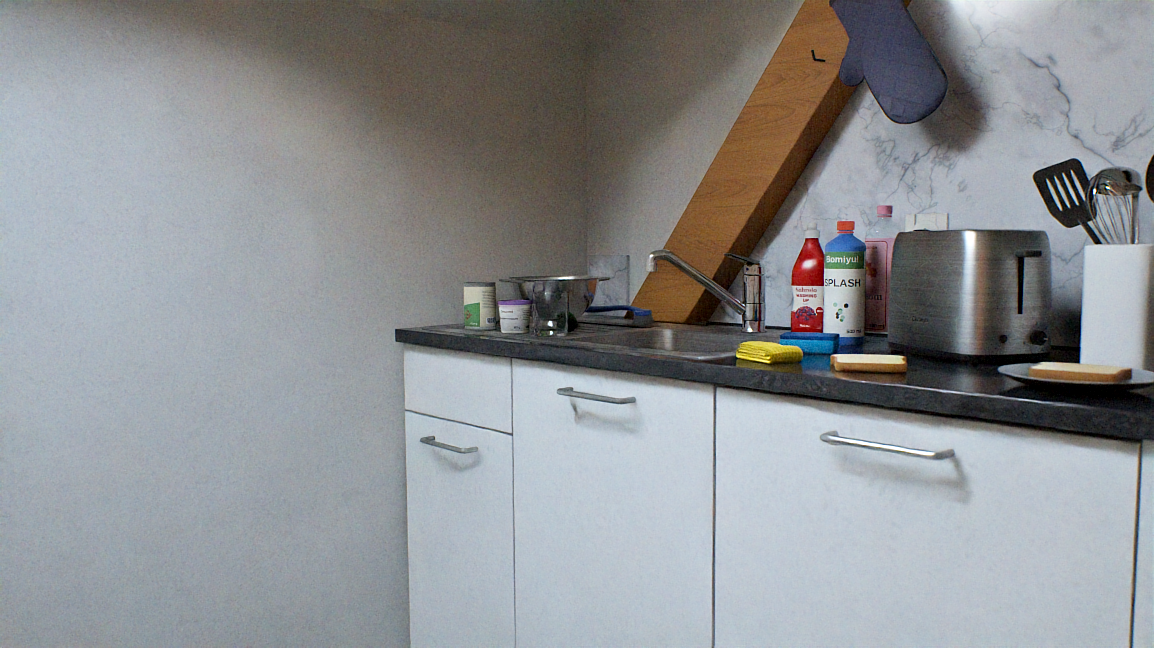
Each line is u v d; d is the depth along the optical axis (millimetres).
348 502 2129
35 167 1668
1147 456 1048
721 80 2200
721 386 1498
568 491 1779
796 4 2038
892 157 1882
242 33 1901
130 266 1785
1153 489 1045
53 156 1686
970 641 1215
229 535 1948
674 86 2306
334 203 2060
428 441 2052
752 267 1945
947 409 1196
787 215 2073
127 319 1787
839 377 1319
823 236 2010
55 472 1720
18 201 1654
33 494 1698
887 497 1289
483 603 2006
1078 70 1619
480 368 1959
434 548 2133
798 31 1921
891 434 1278
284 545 2031
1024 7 1677
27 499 1692
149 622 1850
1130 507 1066
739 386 1439
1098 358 1388
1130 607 1073
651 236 2395
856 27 1792
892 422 1276
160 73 1800
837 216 1982
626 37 2414
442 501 2096
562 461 1786
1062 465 1117
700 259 2150
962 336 1446
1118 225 1588
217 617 1941
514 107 2376
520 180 2403
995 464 1176
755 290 1948
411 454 2178
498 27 2311
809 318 1854
